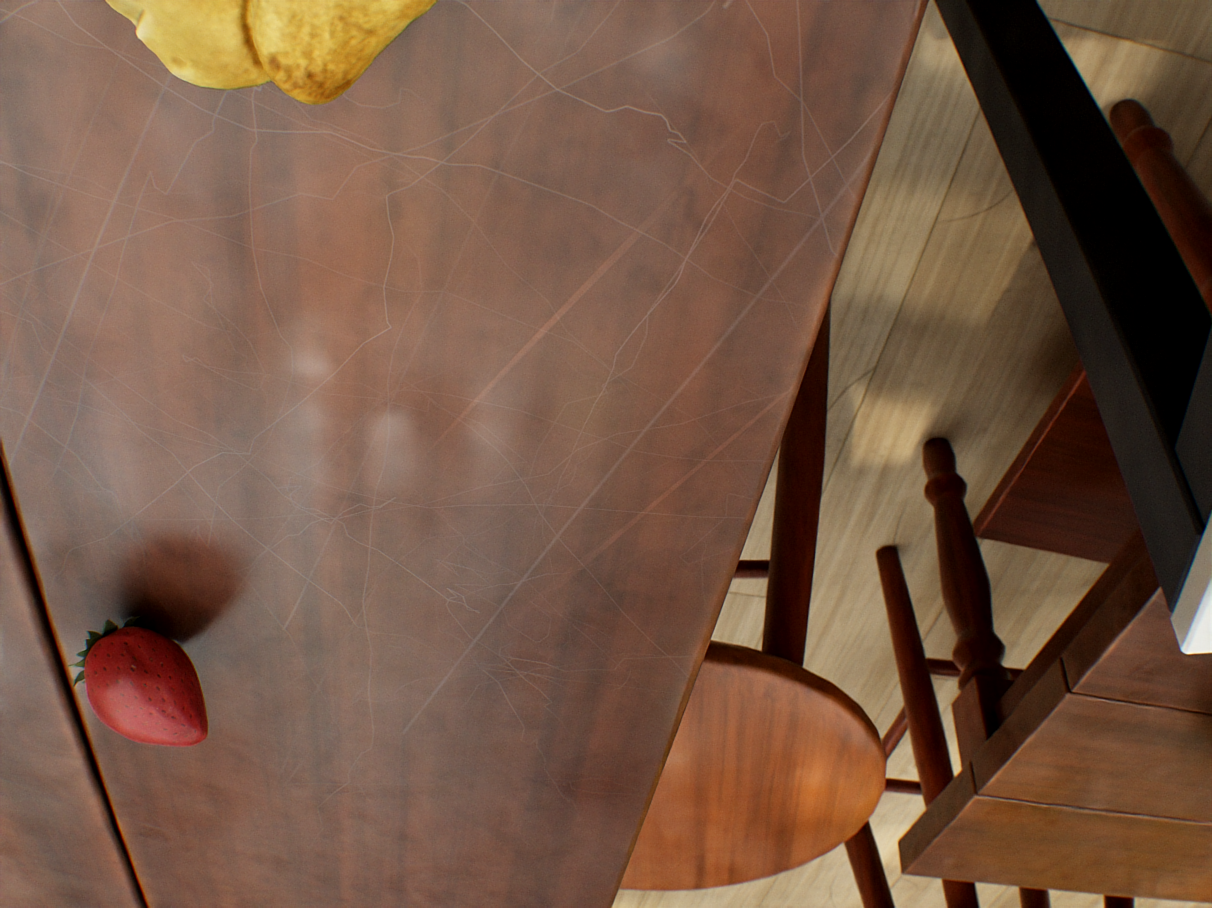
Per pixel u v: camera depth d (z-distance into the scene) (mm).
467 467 205
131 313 183
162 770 284
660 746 264
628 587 225
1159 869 936
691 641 236
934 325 1114
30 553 228
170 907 343
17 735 277
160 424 200
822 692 763
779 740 787
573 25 148
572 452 201
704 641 237
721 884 940
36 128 160
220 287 179
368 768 276
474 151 162
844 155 159
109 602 236
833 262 172
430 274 176
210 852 314
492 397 193
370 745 269
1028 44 578
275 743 271
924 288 1085
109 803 305
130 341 187
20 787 296
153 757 279
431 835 298
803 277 174
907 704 1225
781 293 176
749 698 753
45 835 315
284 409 197
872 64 150
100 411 199
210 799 292
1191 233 795
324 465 206
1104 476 1035
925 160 991
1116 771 825
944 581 1090
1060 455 1019
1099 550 1104
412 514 213
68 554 226
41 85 155
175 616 238
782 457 922
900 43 147
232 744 273
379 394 194
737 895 1966
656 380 189
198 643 245
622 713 255
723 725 777
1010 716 827
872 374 1162
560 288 177
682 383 189
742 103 155
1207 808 864
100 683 223
